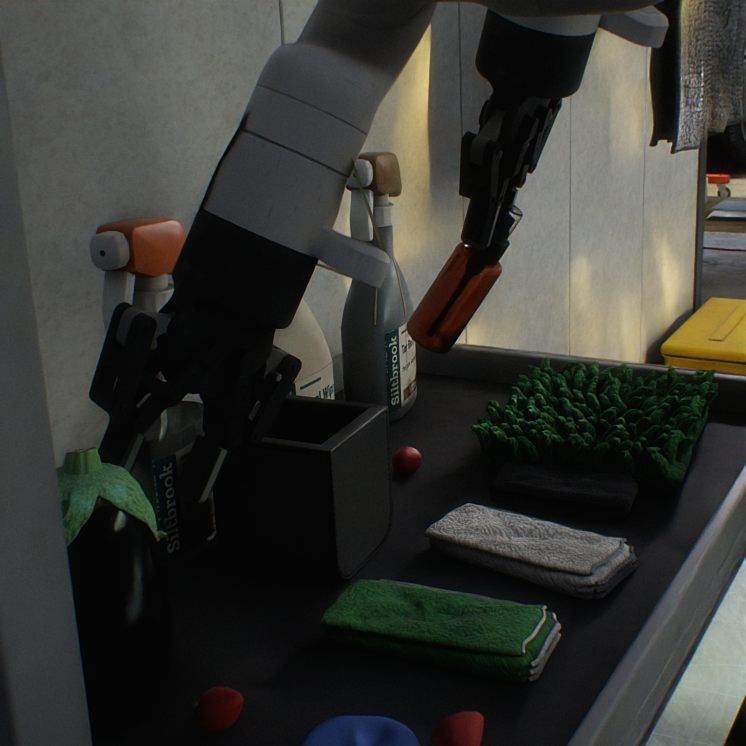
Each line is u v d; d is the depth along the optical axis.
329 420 0.856
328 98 0.660
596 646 0.718
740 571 0.840
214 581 0.818
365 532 0.826
